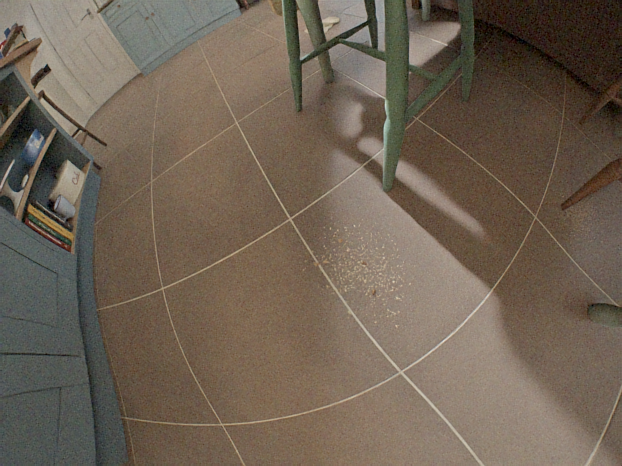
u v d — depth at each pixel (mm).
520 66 484
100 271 477
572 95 275
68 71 1591
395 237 366
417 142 493
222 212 546
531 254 174
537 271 136
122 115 1415
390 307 272
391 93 300
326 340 261
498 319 129
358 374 182
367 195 453
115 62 1939
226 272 420
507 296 153
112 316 333
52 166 691
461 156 416
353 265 358
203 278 420
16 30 767
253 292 372
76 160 785
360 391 146
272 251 432
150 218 605
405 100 301
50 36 1240
